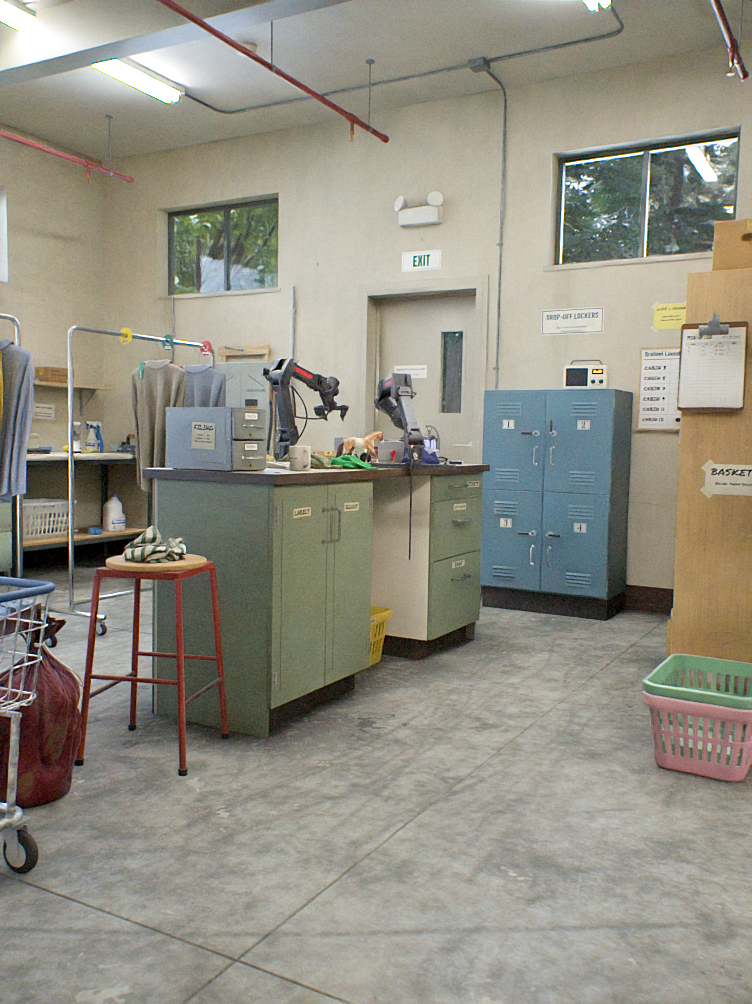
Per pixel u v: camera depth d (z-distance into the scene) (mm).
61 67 4907
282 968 1805
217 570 3215
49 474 7273
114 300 7617
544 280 5785
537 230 5792
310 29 5075
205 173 7076
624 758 3020
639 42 5181
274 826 2445
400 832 2422
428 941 1909
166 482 3312
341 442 4037
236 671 3196
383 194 6321
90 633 2858
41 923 1959
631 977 1803
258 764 2897
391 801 2624
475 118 5960
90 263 7538
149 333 7447
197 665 3283
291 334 6760
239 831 2411
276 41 5236
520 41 5181
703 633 3373
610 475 5195
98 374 7668
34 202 7031
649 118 5425
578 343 5698
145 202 7392
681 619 3409
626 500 5534
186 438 3281
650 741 3196
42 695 2536
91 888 2107
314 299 6644
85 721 2867
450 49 5297
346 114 5249
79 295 7452
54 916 1987
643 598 5576
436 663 4224
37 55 4949
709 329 3270
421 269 6204
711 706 2803
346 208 6472
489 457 5552
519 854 2310
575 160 5777
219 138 6950
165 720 3323
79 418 7512
